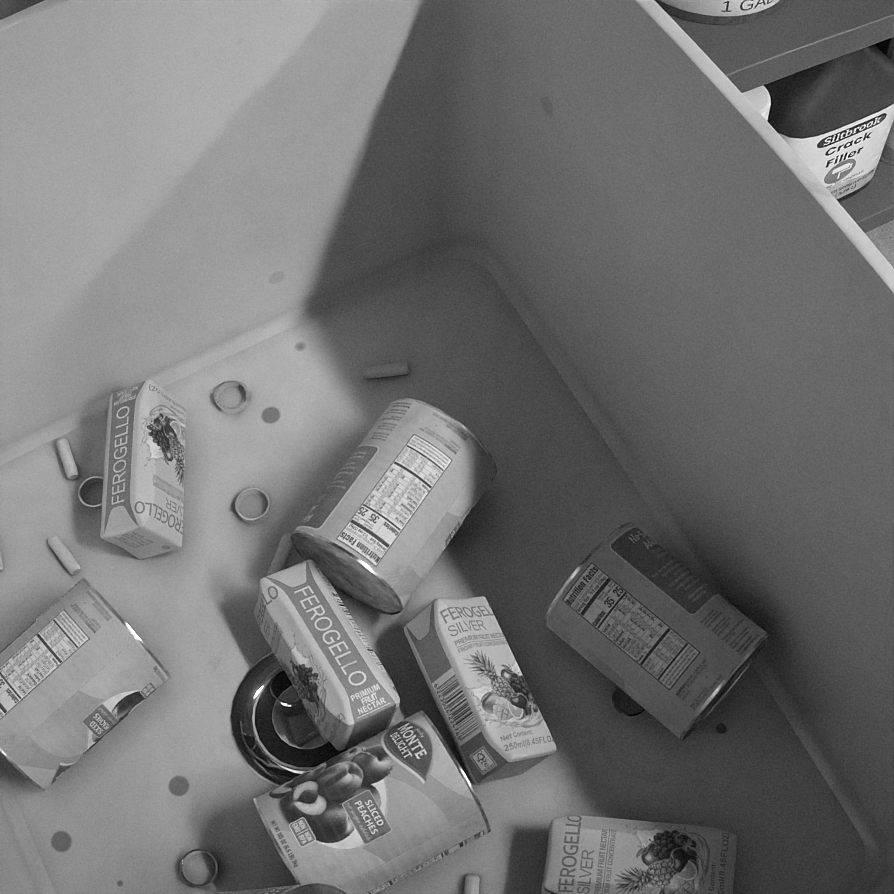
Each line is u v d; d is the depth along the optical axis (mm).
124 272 723
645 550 675
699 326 625
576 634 674
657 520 759
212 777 690
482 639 681
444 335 825
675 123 560
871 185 1428
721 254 574
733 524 682
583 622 667
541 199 738
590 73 613
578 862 623
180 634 731
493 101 736
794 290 529
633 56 567
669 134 570
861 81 1227
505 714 654
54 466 786
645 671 652
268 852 669
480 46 705
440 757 620
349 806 608
